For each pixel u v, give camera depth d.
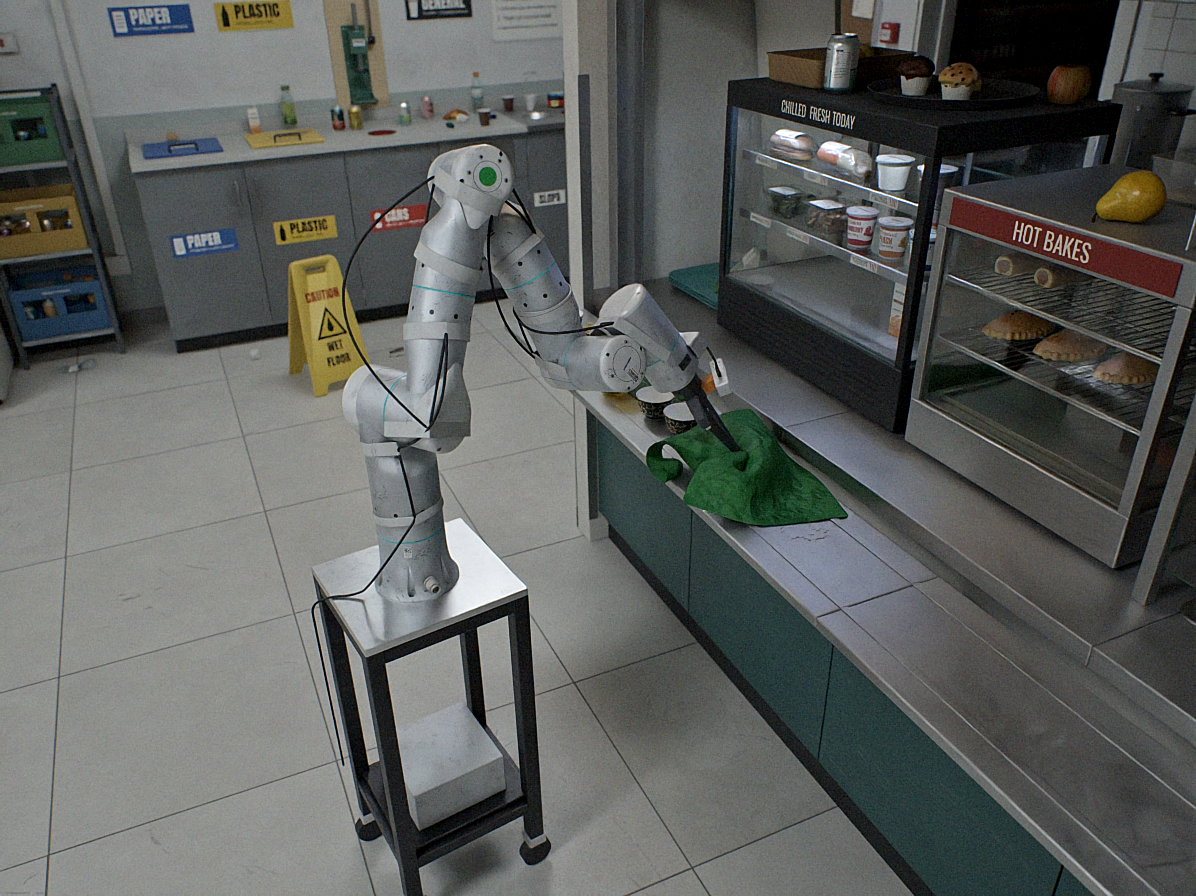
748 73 2.728
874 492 1.783
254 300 4.789
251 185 4.548
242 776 2.374
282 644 2.814
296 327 4.397
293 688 2.648
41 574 3.153
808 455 1.956
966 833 1.774
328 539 3.300
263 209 4.618
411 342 1.541
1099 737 1.309
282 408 4.227
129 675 2.709
